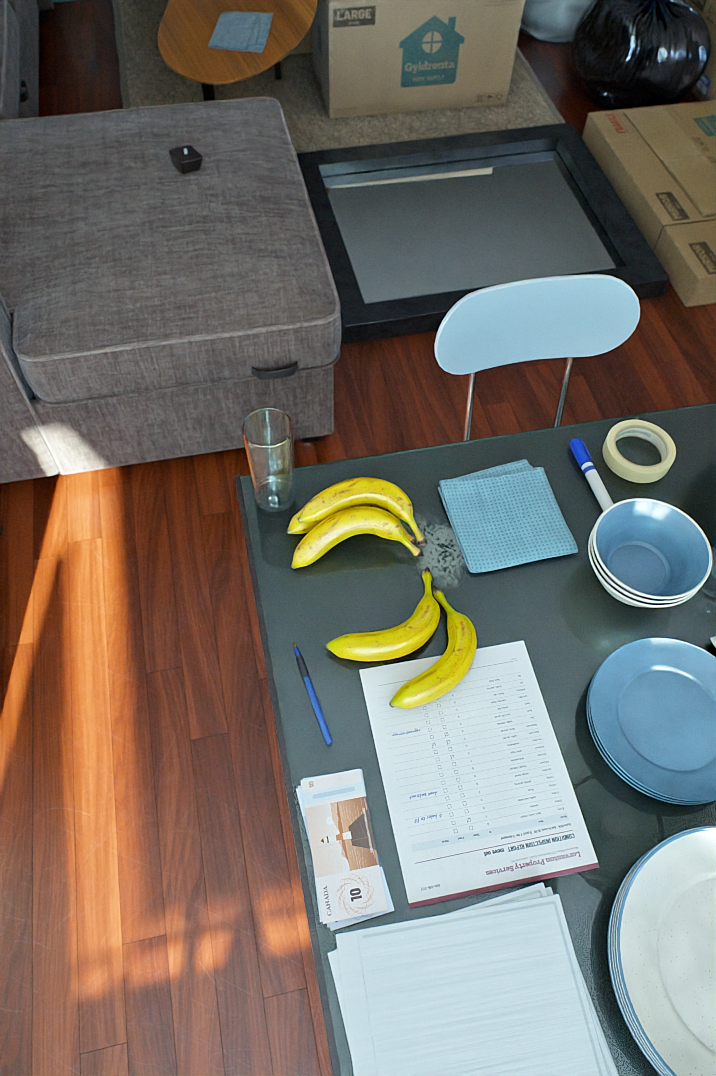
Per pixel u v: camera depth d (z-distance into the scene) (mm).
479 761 936
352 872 858
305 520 1056
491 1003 786
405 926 821
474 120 3041
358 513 1040
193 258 1822
